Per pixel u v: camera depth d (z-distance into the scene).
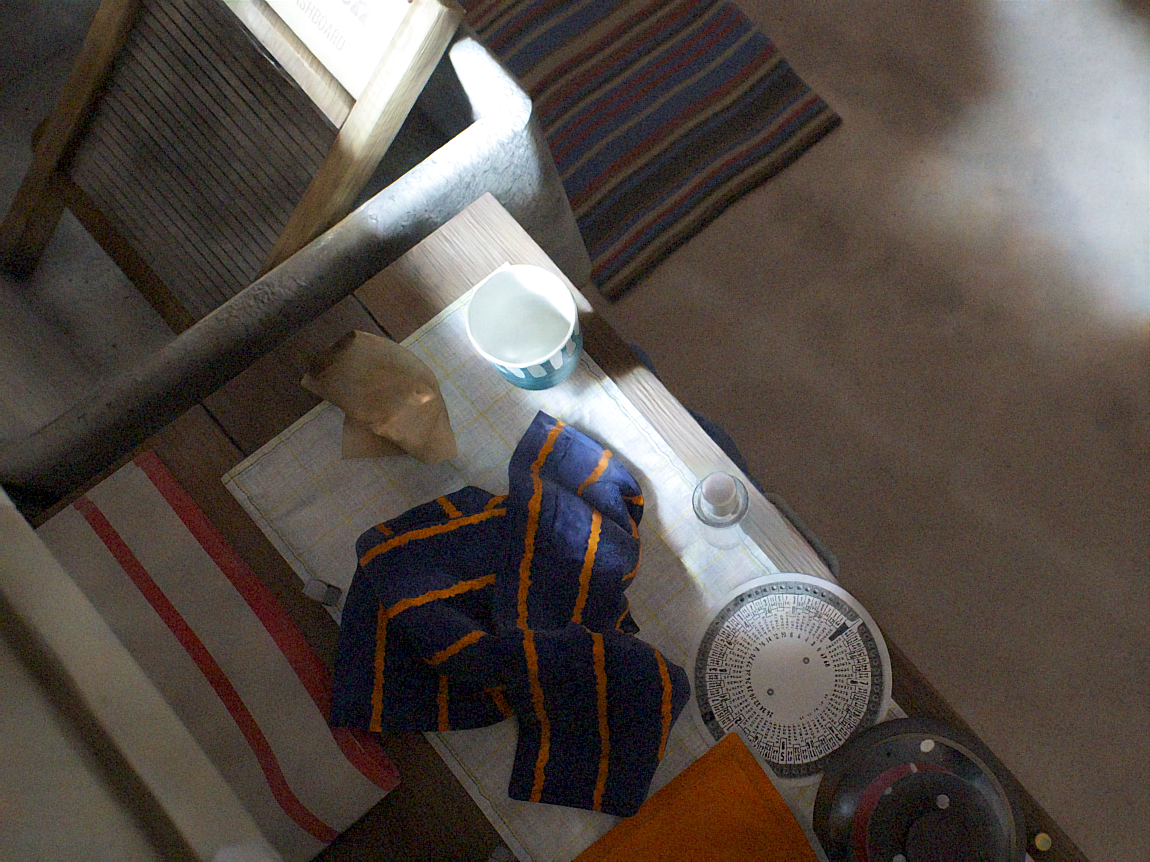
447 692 0.868
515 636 0.813
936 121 1.964
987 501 1.786
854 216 1.919
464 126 1.226
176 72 1.141
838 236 1.909
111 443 0.958
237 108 1.114
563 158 1.940
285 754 0.848
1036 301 1.875
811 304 1.877
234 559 0.901
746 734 0.859
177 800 0.443
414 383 0.921
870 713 0.864
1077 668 1.718
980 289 1.882
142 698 0.482
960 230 1.910
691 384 1.841
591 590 0.841
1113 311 1.869
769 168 1.931
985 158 1.945
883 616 1.740
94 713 0.441
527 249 0.971
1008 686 1.711
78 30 1.373
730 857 0.838
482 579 0.849
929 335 1.861
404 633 0.820
